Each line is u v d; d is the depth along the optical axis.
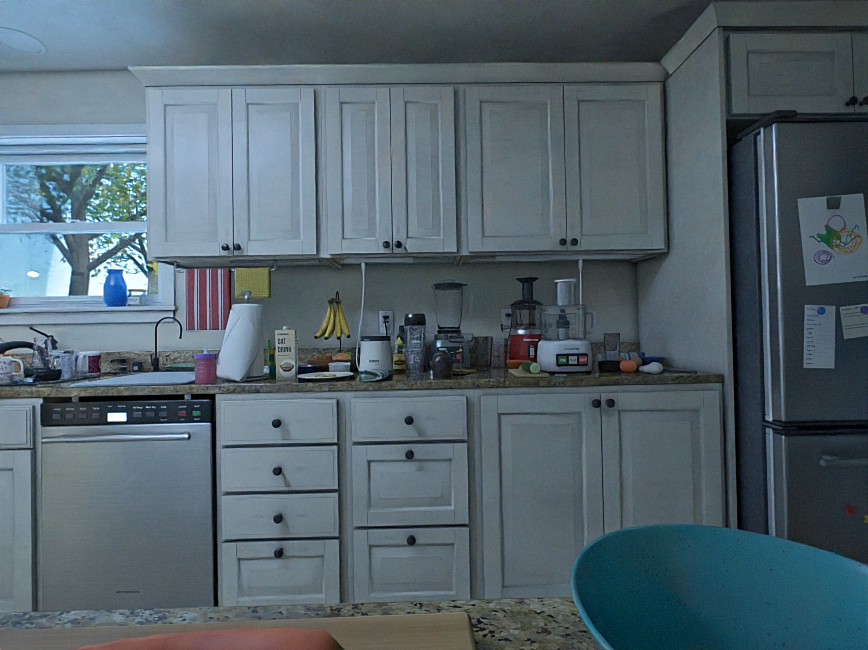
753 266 1.487
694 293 1.744
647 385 1.573
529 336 1.980
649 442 1.551
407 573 1.529
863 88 1.582
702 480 1.557
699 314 1.715
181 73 1.859
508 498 1.542
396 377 1.676
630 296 2.222
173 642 0.198
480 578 1.552
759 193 1.470
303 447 1.528
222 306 1.906
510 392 1.564
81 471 1.514
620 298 2.221
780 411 1.384
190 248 1.860
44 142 2.229
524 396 1.545
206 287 1.907
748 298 1.513
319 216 1.891
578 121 1.900
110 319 2.161
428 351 2.180
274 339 2.188
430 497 1.535
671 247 1.902
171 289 2.167
